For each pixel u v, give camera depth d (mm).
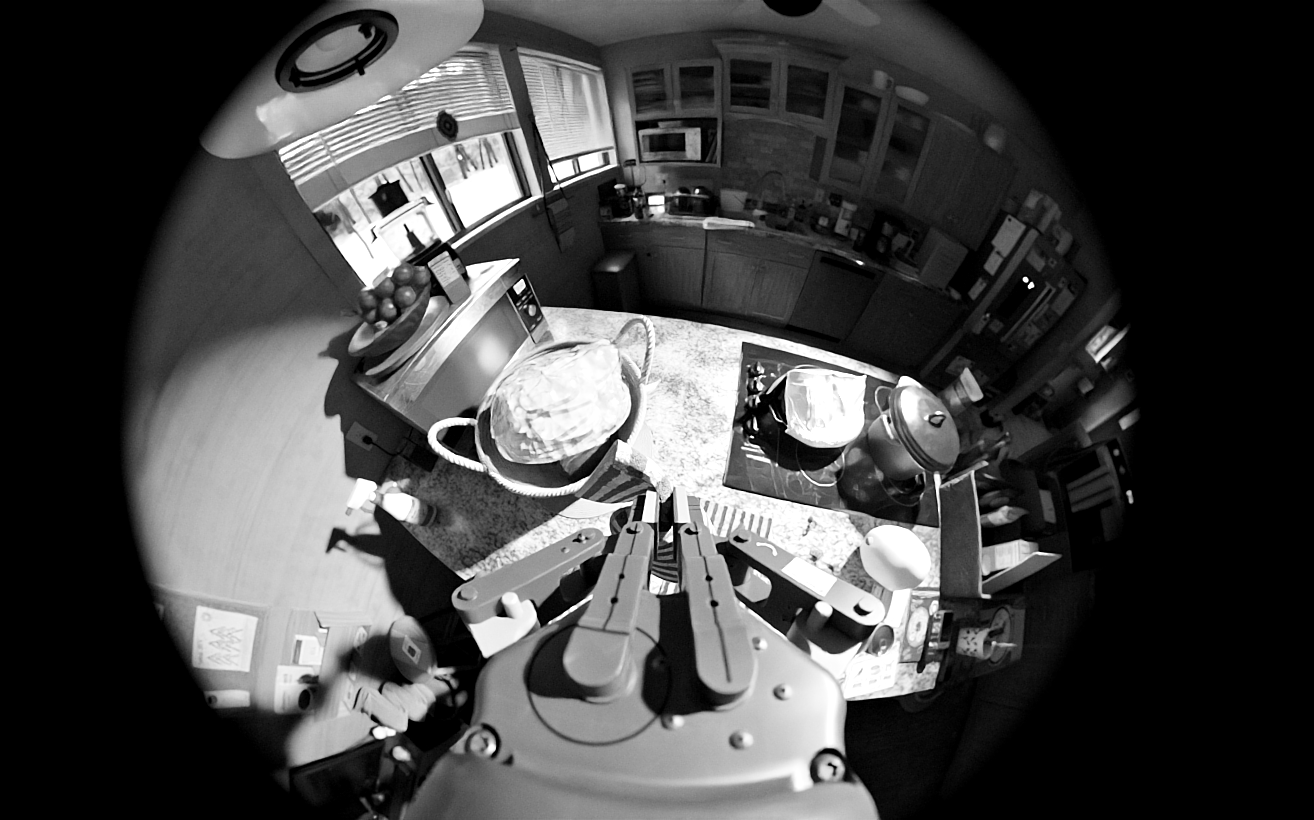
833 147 815
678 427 678
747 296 1905
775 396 619
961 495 333
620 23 465
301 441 403
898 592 336
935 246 791
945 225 713
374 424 666
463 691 703
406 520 516
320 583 407
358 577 571
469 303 588
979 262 655
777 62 497
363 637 481
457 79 354
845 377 545
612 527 166
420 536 578
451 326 547
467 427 680
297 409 384
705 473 602
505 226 988
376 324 484
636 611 52
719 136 1037
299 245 264
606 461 180
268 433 295
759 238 1451
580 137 1147
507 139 797
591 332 932
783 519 511
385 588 688
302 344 369
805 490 531
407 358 469
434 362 526
